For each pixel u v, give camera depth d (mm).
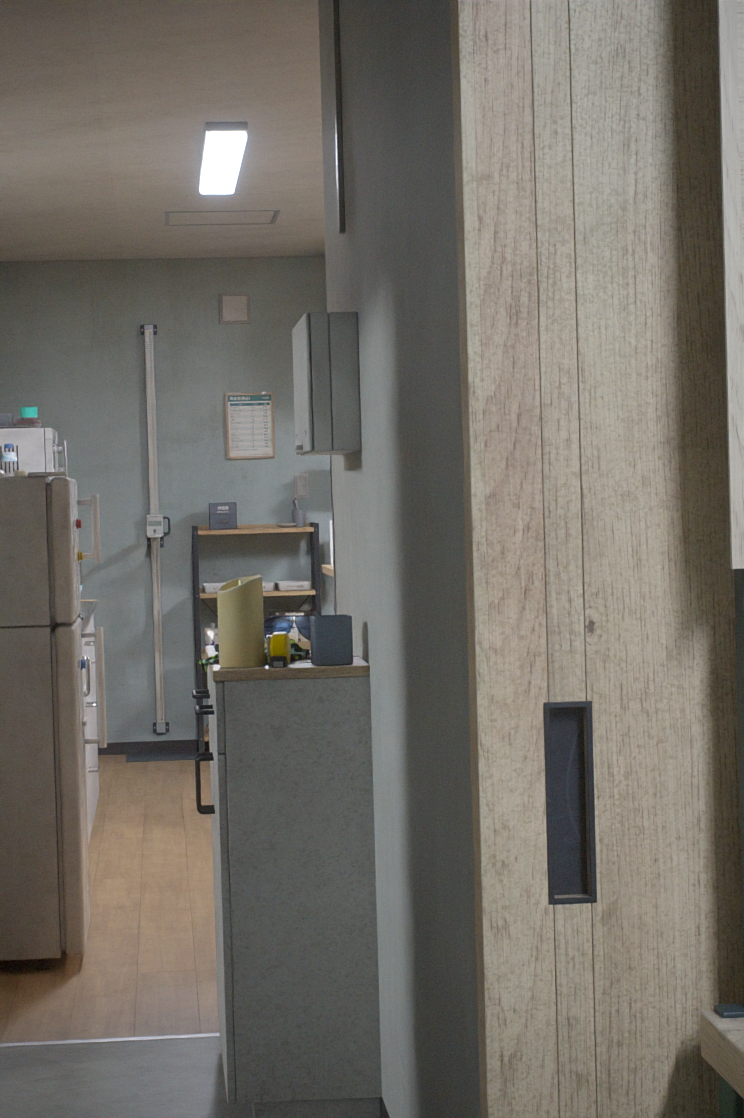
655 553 1703
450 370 3140
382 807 4330
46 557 6091
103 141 7577
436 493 3340
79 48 6014
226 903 4491
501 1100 1703
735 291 1623
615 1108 1711
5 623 6084
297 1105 4514
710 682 1710
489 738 1696
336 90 4752
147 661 11338
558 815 1716
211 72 6405
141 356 11298
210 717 5017
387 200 3900
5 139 7479
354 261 4568
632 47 1692
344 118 4697
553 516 1696
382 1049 4485
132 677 11333
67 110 6959
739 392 1625
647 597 1704
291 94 6792
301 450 4751
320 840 4503
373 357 4234
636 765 1706
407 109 3560
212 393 11335
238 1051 4499
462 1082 3248
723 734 1712
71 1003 5728
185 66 6306
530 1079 1705
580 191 1692
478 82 1683
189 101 6862
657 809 1708
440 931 3458
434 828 3494
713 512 1707
